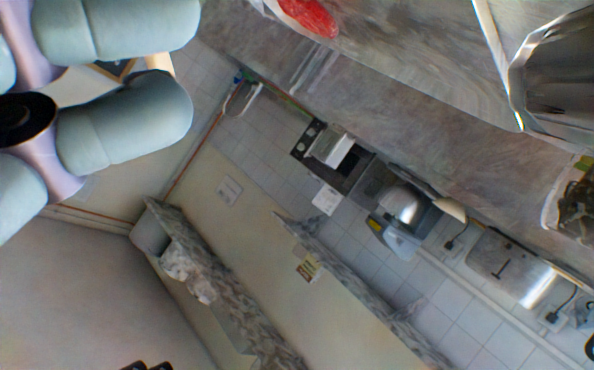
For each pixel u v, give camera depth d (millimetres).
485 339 2012
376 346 2285
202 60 3280
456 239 2209
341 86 2217
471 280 2115
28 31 65
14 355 1991
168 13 71
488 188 1644
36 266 2619
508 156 1639
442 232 2258
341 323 2431
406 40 443
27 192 70
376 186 2324
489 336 2007
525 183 1579
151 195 3619
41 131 70
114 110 75
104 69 2883
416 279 2262
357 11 458
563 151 1544
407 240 2072
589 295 1735
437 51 417
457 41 369
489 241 1749
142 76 80
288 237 2809
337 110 2150
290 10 561
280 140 3093
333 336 2435
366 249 2469
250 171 3171
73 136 73
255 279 2860
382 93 2063
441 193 1930
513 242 1700
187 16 73
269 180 3040
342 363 2361
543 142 1587
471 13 313
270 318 2705
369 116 2066
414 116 1932
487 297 2042
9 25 63
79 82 2847
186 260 2928
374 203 2401
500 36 324
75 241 3115
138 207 3602
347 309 2434
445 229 2254
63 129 73
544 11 264
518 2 272
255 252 2928
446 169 1779
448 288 2163
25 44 65
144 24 70
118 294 2863
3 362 1928
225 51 2722
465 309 2093
